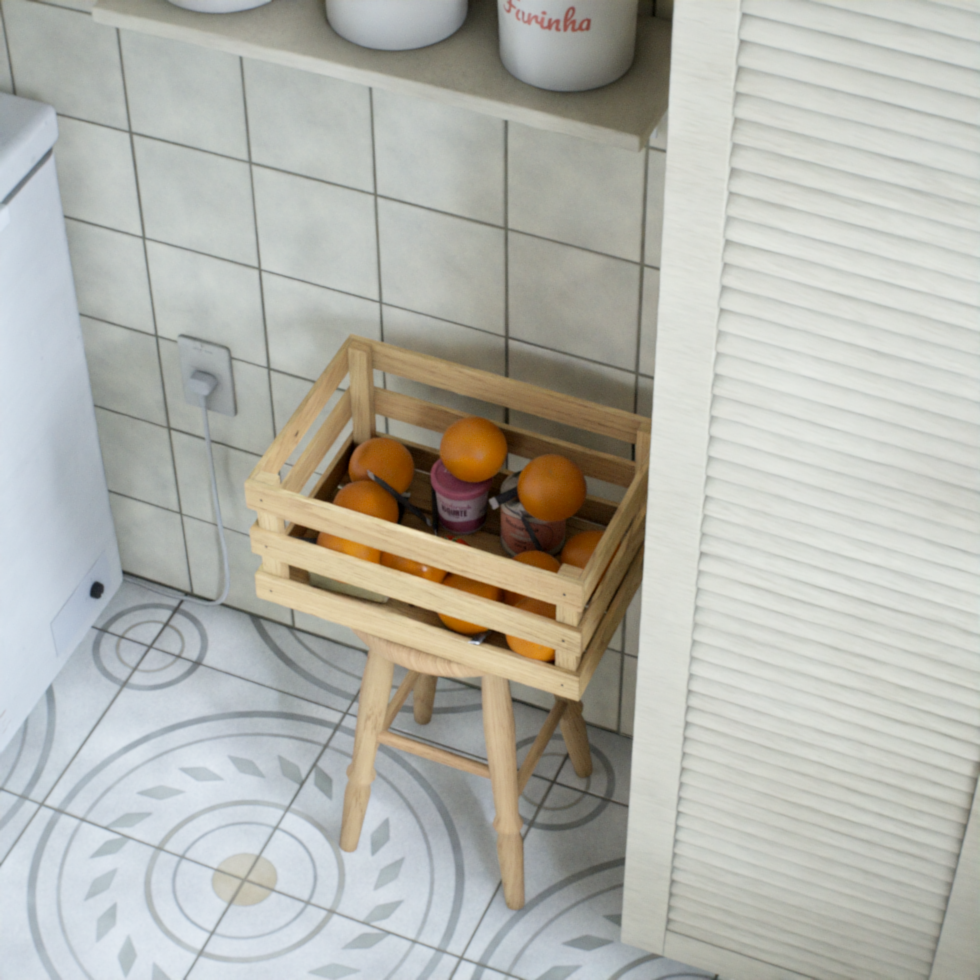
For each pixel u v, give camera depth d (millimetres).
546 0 2192
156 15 2369
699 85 1932
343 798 3107
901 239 1965
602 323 2688
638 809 2628
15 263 2781
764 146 1951
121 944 2941
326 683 3248
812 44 1865
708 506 2267
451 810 3093
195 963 2924
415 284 2767
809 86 1899
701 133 1964
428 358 2746
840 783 2462
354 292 2817
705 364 2139
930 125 1872
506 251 2675
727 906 2690
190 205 2829
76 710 3214
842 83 1876
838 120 1910
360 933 2955
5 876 3015
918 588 2225
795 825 2543
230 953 2933
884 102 1881
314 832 3068
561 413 2714
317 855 3041
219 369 2998
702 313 2099
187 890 3002
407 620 2657
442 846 3051
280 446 2653
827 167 1948
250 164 2745
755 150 1966
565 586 2501
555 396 2700
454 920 2969
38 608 3094
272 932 2956
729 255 2046
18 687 3101
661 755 2546
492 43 2326
